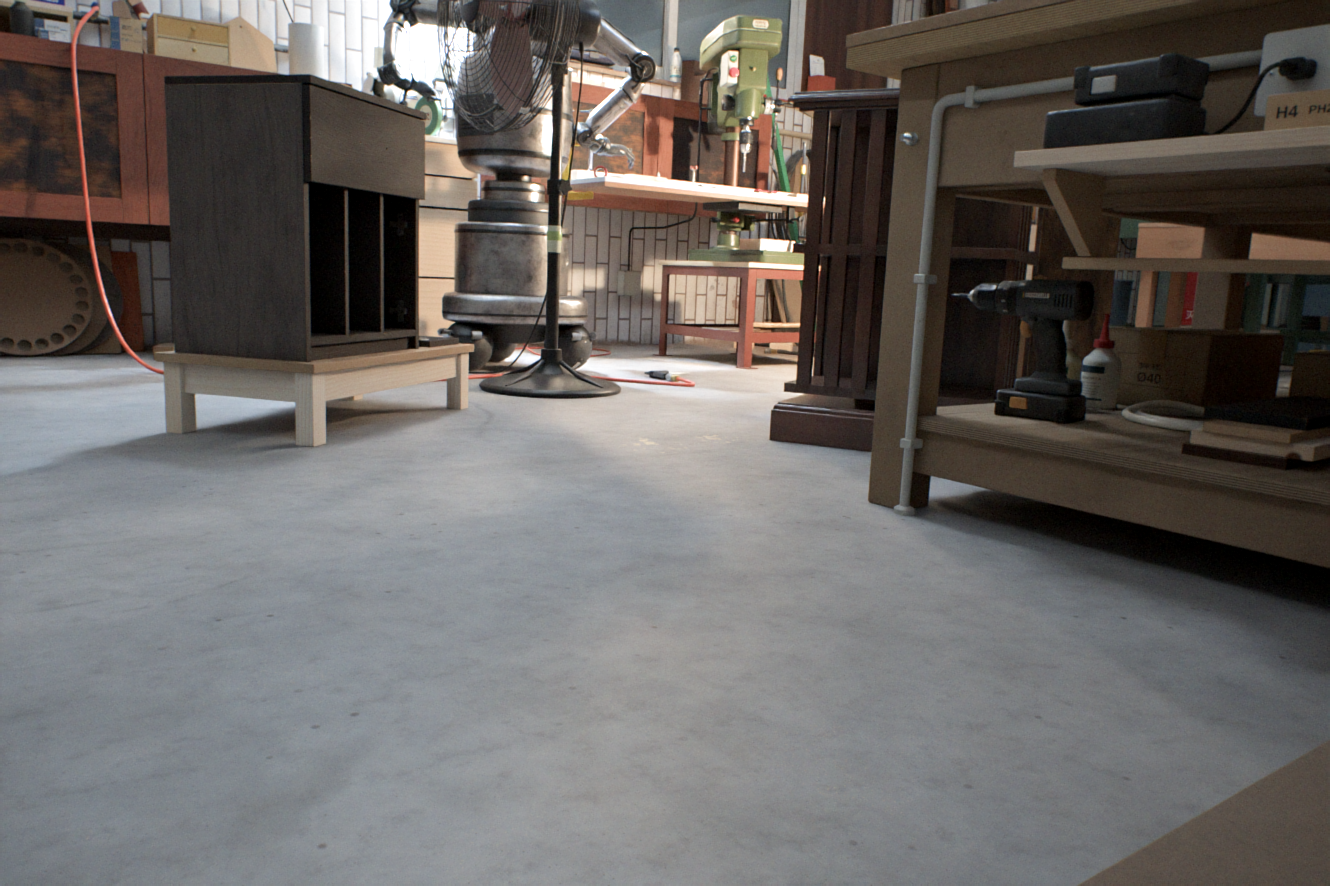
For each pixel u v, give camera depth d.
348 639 0.935
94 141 3.096
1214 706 0.866
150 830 0.613
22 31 2.976
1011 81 1.357
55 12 3.095
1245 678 0.932
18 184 2.999
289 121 1.810
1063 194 1.210
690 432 2.251
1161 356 1.749
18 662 0.852
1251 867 0.233
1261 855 0.238
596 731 0.770
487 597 1.071
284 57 3.765
